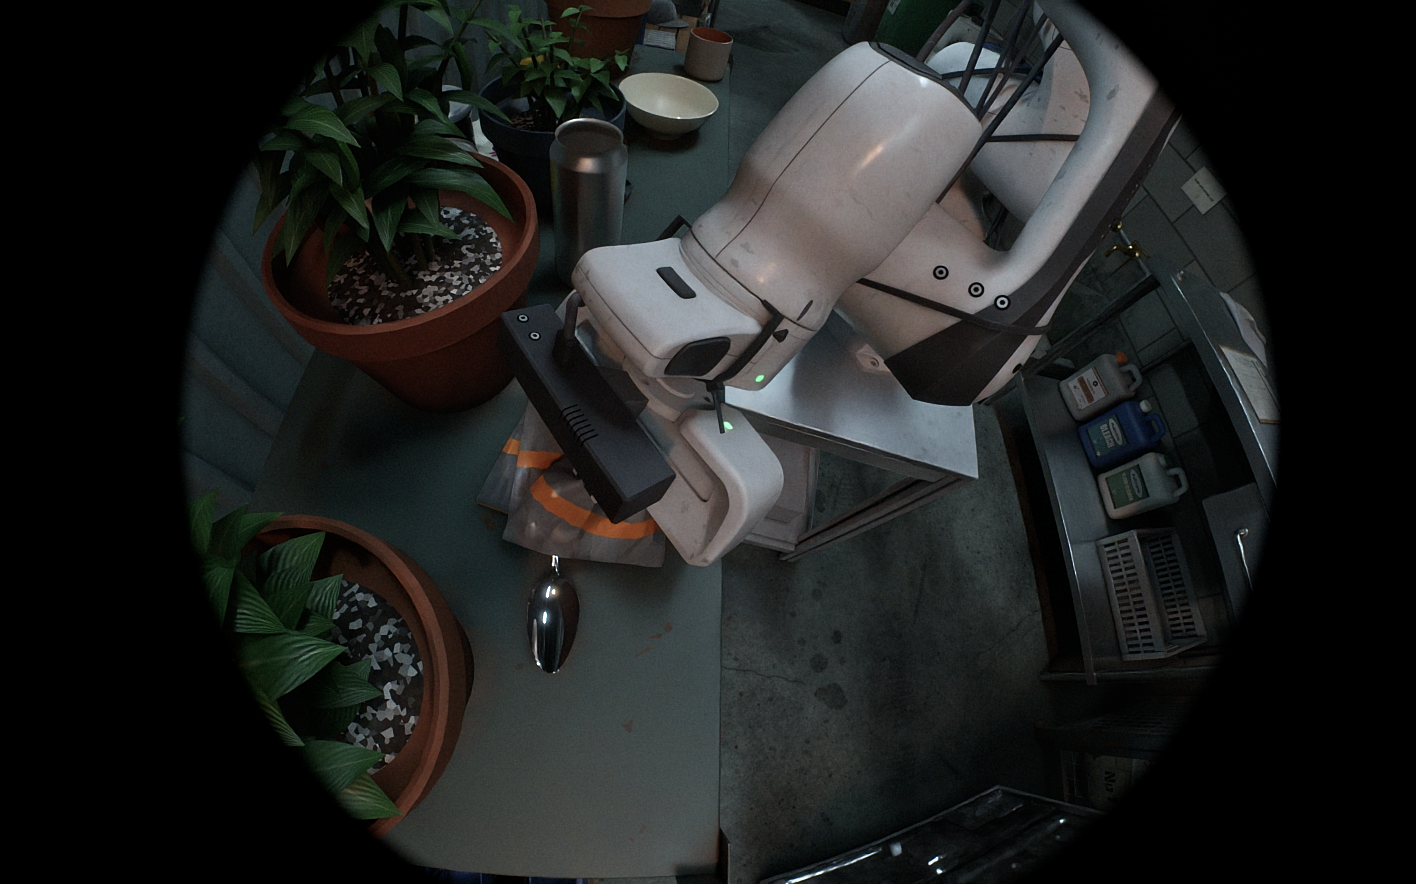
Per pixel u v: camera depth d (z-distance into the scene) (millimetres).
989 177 388
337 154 150
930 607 1286
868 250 191
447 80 600
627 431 207
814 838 926
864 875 791
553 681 301
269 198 178
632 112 571
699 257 203
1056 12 152
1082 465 1428
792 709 1069
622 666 318
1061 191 178
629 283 178
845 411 590
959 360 224
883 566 1312
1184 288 967
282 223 234
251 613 95
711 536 246
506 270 259
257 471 364
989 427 1685
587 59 381
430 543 321
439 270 292
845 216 177
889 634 1219
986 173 388
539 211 494
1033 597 1388
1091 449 1435
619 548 318
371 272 277
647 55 761
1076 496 1354
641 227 528
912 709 1132
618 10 556
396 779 171
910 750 1077
